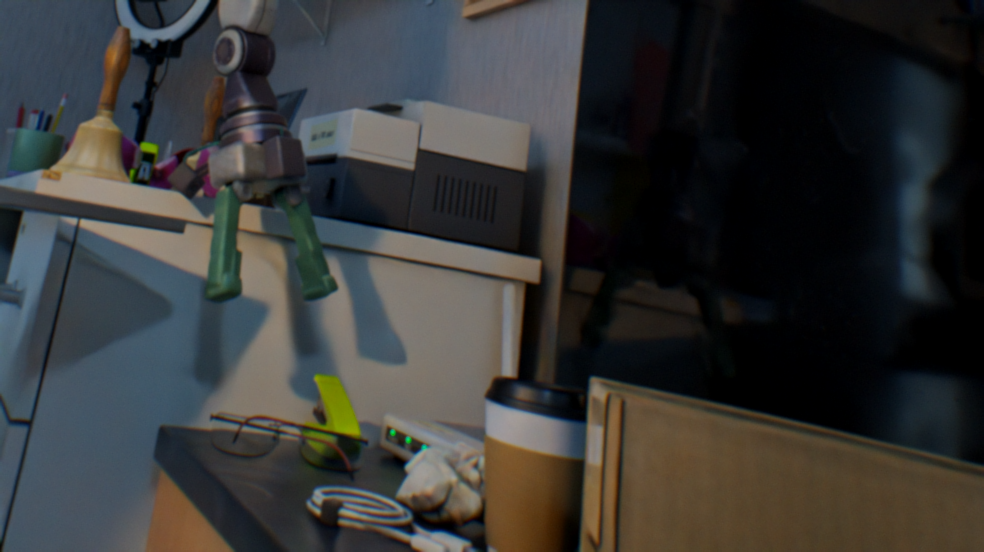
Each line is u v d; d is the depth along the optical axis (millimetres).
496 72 1449
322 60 2155
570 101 1262
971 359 557
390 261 1133
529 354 1229
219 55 1012
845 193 643
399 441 981
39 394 996
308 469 879
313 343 1090
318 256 987
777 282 675
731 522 400
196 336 1051
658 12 844
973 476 420
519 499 640
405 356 1121
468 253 1153
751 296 692
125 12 2536
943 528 393
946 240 581
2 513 972
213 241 918
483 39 1507
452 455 802
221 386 1051
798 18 707
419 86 1676
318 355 1089
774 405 660
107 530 997
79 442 1000
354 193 1146
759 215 700
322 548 650
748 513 401
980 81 583
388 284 1128
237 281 892
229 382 1054
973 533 392
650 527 403
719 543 399
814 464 402
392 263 1133
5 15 2586
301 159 964
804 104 686
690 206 760
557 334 876
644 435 411
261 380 1065
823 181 659
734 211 721
